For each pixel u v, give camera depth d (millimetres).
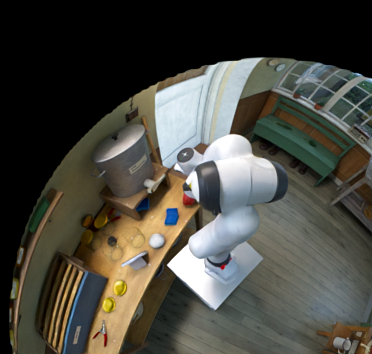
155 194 750
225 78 506
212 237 488
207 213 1592
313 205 2007
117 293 713
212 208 311
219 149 268
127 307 746
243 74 458
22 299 226
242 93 744
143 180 551
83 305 551
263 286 1822
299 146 1453
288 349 1942
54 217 299
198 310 1615
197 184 259
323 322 2088
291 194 1899
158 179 624
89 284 550
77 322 534
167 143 1018
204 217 1585
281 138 1438
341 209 2170
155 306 1305
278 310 1886
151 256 778
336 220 2135
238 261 977
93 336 673
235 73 435
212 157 294
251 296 1784
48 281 405
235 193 291
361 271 2298
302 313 1985
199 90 589
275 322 1880
